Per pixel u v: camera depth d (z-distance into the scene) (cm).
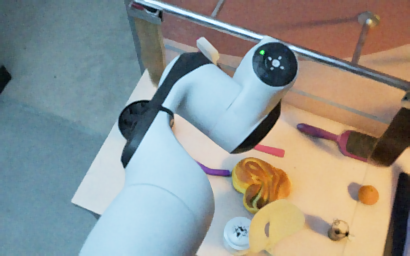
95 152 222.1
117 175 125.2
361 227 118.7
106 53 247.7
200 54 72.9
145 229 46.6
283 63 68.4
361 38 94.6
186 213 50.3
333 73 117.1
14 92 237.2
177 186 51.8
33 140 225.0
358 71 90.9
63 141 224.7
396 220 118.9
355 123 129.3
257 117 70.1
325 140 129.6
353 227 118.7
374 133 129.7
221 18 116.3
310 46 112.0
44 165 219.2
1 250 201.7
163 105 63.6
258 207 117.1
